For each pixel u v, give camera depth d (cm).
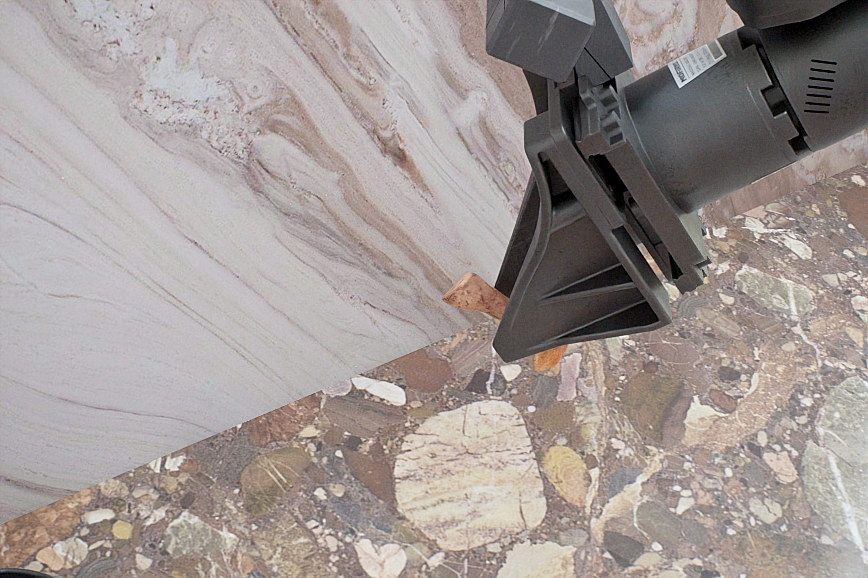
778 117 52.8
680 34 85.2
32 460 75.4
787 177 100.0
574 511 78.0
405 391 85.1
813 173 101.5
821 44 51.8
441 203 81.8
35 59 62.3
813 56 51.9
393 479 79.6
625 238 56.0
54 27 62.0
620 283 56.4
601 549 76.0
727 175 54.5
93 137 66.2
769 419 83.7
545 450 81.5
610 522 77.4
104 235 69.7
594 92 53.8
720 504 78.5
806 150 54.2
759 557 75.7
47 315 70.5
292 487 79.0
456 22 74.8
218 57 67.6
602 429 82.9
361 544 76.0
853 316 91.0
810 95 52.2
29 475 75.8
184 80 67.3
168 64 66.3
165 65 66.2
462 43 75.8
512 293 59.0
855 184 102.3
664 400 84.8
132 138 67.5
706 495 79.0
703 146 53.7
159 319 74.8
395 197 79.5
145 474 79.6
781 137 53.3
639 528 77.1
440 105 77.5
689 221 56.3
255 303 78.0
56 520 76.9
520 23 47.2
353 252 80.1
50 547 75.5
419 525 77.1
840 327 90.2
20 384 72.0
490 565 75.0
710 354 88.0
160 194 70.3
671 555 75.7
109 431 77.3
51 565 74.6
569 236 56.8
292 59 70.1
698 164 54.1
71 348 72.6
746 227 98.1
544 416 83.6
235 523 77.0
